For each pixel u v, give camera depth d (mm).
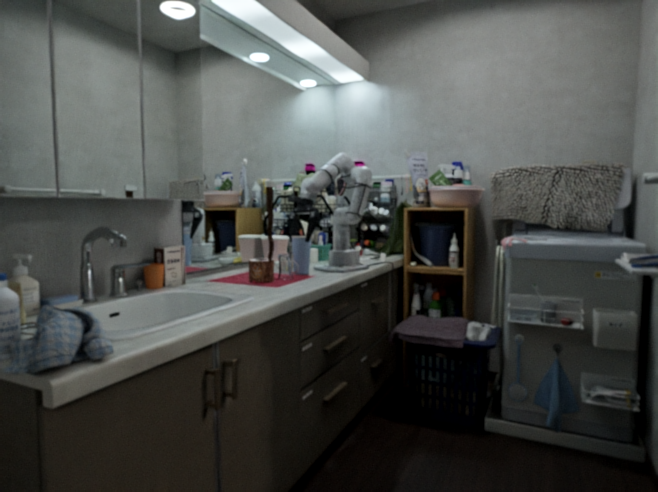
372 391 2348
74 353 825
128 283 1593
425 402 2255
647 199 2021
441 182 2581
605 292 1918
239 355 1289
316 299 1652
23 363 820
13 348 845
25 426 804
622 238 2258
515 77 2600
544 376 2043
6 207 1223
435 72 2796
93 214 1460
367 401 2284
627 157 2390
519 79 2591
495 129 2666
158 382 1016
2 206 1214
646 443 1883
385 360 2533
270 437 1455
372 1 2787
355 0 2774
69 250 1390
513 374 2104
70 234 1391
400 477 1776
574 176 2349
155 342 983
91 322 889
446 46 2756
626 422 1918
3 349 865
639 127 2247
